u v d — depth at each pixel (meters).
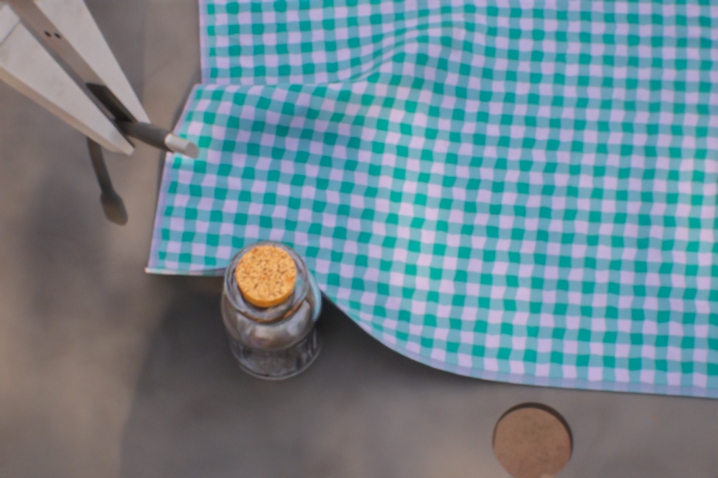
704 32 0.988
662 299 0.929
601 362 0.916
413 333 0.919
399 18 0.990
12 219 0.947
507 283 0.932
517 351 0.918
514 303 0.928
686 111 0.969
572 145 0.962
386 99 0.960
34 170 0.958
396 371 0.915
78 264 0.938
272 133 0.955
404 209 0.948
